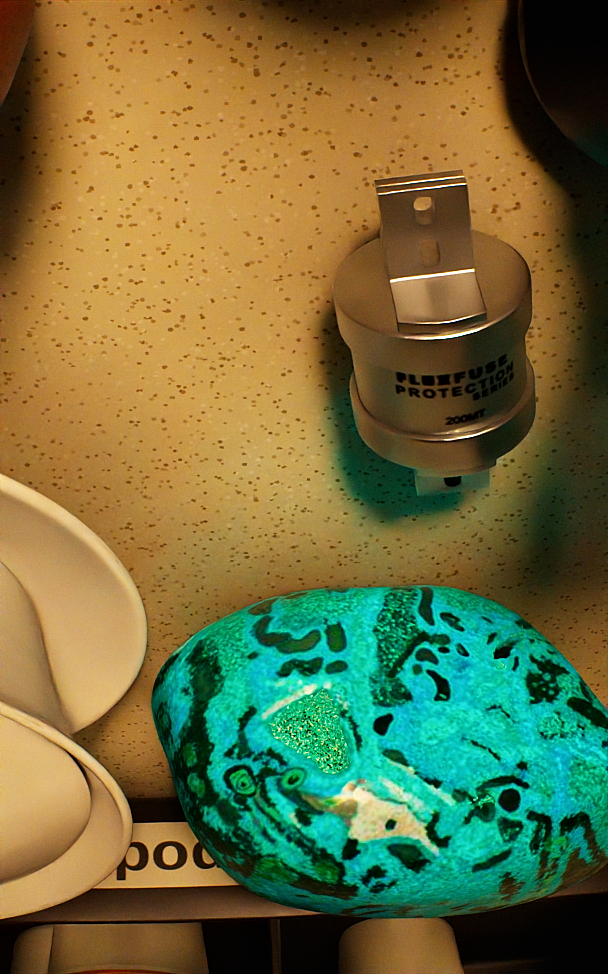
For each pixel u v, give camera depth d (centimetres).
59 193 19.3
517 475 24.8
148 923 30.7
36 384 22.3
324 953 42.0
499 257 19.4
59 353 21.8
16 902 23.8
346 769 23.1
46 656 23.0
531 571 27.1
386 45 17.7
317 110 18.5
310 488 24.8
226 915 30.7
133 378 22.4
